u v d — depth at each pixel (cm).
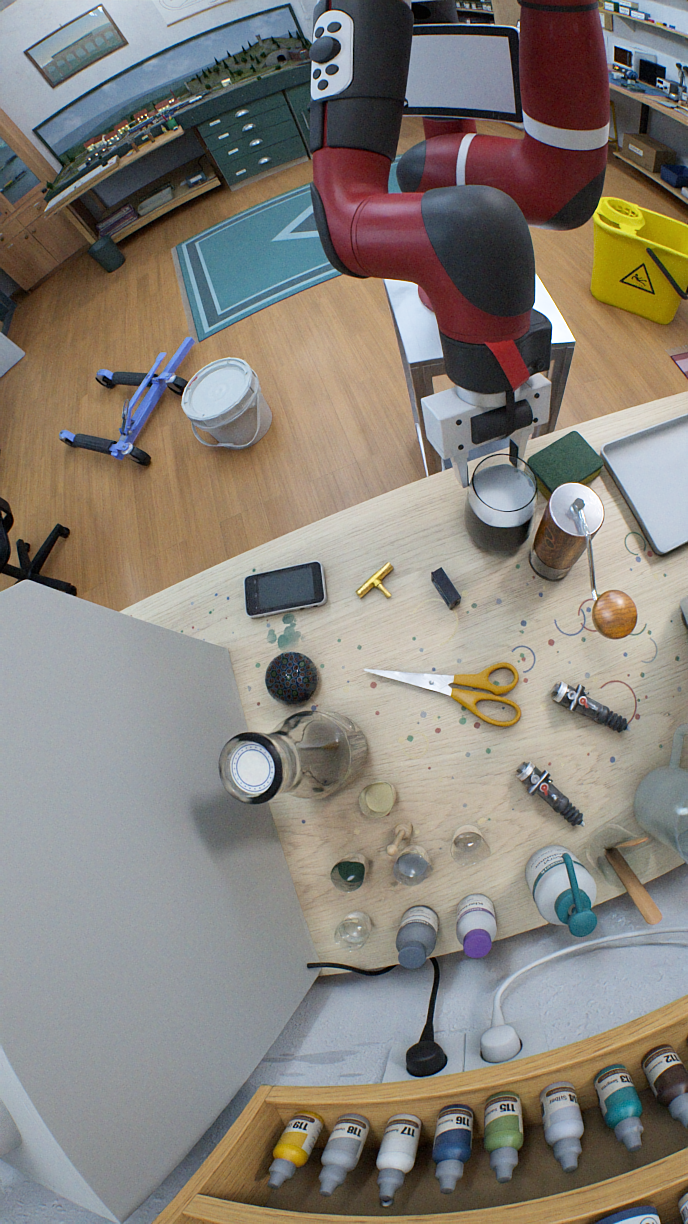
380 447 159.6
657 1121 10.6
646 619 48.1
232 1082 25.2
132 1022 21.5
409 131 217.0
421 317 75.5
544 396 38.9
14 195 221.9
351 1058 32.8
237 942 37.3
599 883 43.0
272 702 59.9
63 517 202.6
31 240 254.5
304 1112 20.2
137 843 31.8
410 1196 12.3
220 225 232.9
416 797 52.1
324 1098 20.3
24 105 144.3
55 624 32.4
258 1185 14.1
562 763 47.9
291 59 165.7
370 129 23.5
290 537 64.2
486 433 39.6
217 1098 22.7
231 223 229.7
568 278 152.7
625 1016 23.9
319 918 51.8
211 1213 9.0
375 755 54.7
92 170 184.5
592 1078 16.0
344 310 180.5
